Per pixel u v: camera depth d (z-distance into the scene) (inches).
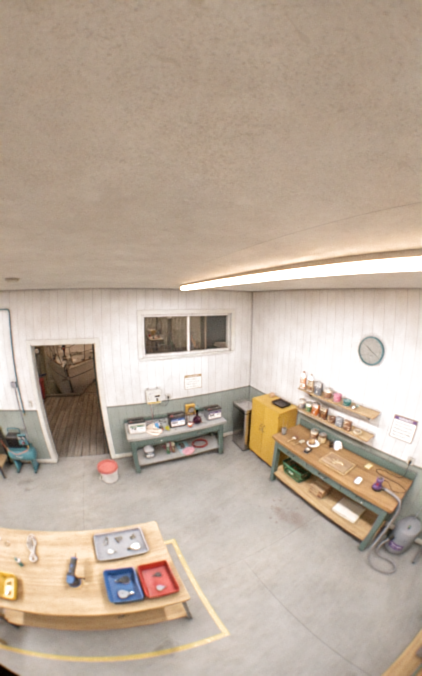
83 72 3.41
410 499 54.97
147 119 6.56
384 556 42.88
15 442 86.32
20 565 19.14
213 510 90.50
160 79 4.54
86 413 183.31
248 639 20.63
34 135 5.51
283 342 138.63
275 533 73.27
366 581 34.60
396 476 62.88
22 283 65.52
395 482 59.88
